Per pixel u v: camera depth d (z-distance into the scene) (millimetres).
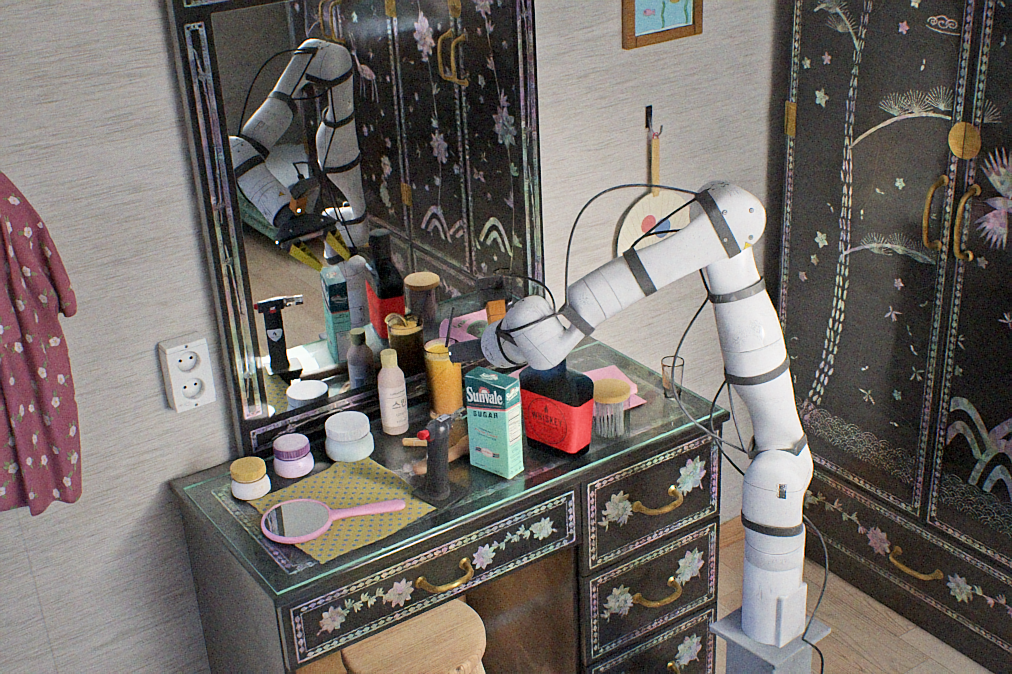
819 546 3125
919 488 2740
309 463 2263
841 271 2747
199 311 2212
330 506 2170
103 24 1958
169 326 2190
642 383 2516
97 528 2245
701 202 1832
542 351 1843
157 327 2179
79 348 2114
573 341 1845
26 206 1934
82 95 1977
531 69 2362
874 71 2521
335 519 2121
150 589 2348
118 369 2165
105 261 2088
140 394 2203
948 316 2543
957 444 2618
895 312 2654
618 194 2653
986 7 2275
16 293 1962
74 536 2225
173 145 2085
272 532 2087
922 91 2441
